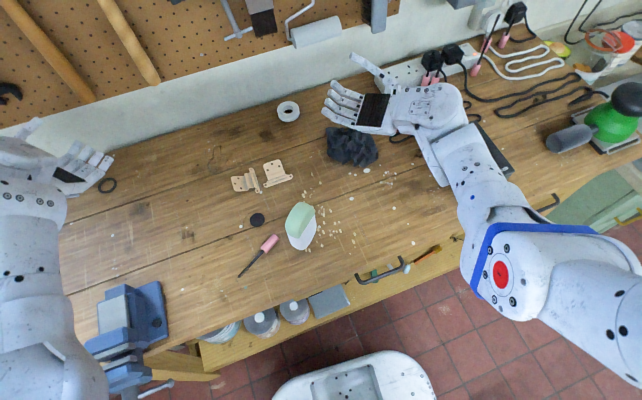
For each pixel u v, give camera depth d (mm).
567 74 925
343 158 805
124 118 825
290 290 686
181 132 883
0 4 515
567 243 355
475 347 1447
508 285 357
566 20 1144
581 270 315
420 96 614
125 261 725
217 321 662
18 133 598
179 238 746
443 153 585
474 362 1421
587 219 1123
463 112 613
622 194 982
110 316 603
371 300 1347
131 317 611
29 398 333
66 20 593
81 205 792
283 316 1226
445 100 589
